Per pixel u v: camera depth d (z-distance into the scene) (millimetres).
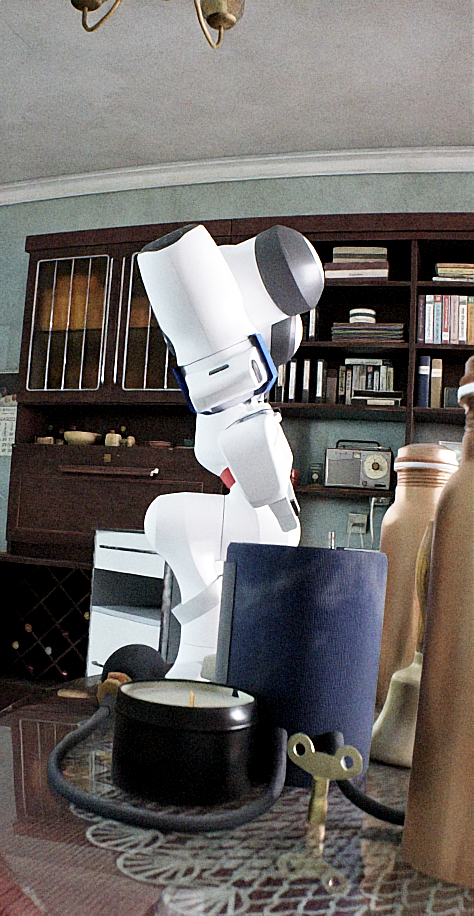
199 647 1300
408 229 2948
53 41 2579
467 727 313
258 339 771
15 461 3605
